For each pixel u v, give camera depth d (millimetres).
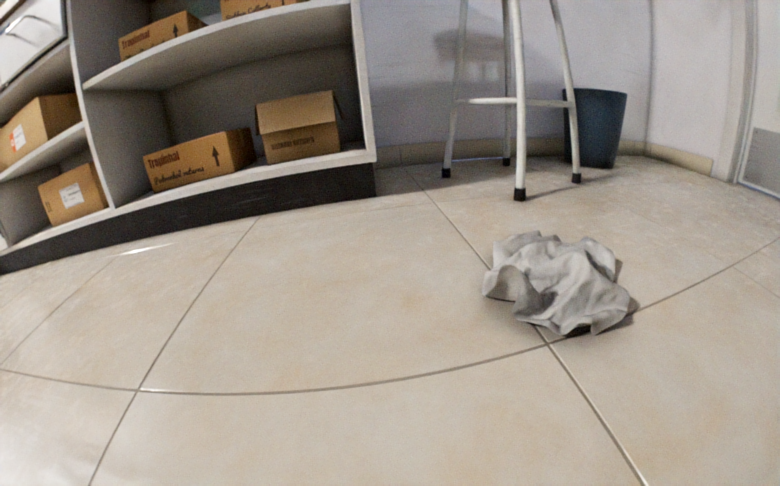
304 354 265
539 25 862
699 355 175
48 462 105
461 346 258
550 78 973
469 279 357
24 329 275
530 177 789
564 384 198
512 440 166
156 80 629
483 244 438
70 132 453
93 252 626
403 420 194
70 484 99
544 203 582
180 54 509
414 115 999
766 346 142
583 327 251
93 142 484
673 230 407
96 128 489
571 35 883
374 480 152
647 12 812
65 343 259
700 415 127
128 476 127
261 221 649
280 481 150
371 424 193
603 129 801
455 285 349
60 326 294
